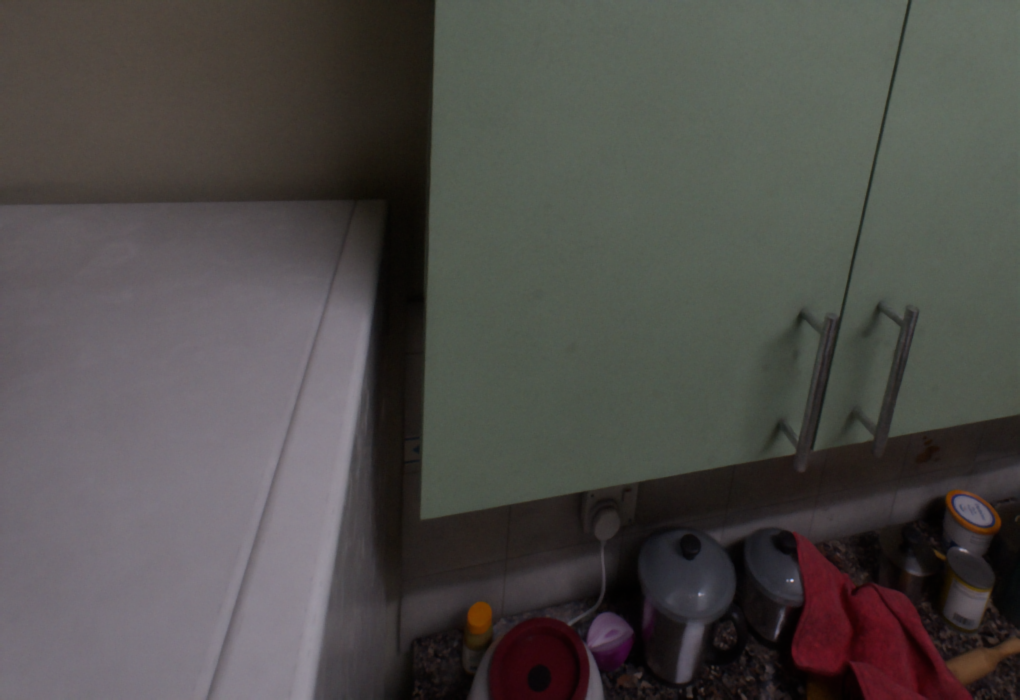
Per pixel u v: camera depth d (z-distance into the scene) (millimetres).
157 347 422
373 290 527
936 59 543
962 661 956
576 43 438
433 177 432
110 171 658
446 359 474
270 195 714
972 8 540
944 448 1225
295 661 246
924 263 608
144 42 636
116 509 302
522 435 515
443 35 408
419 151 754
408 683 975
